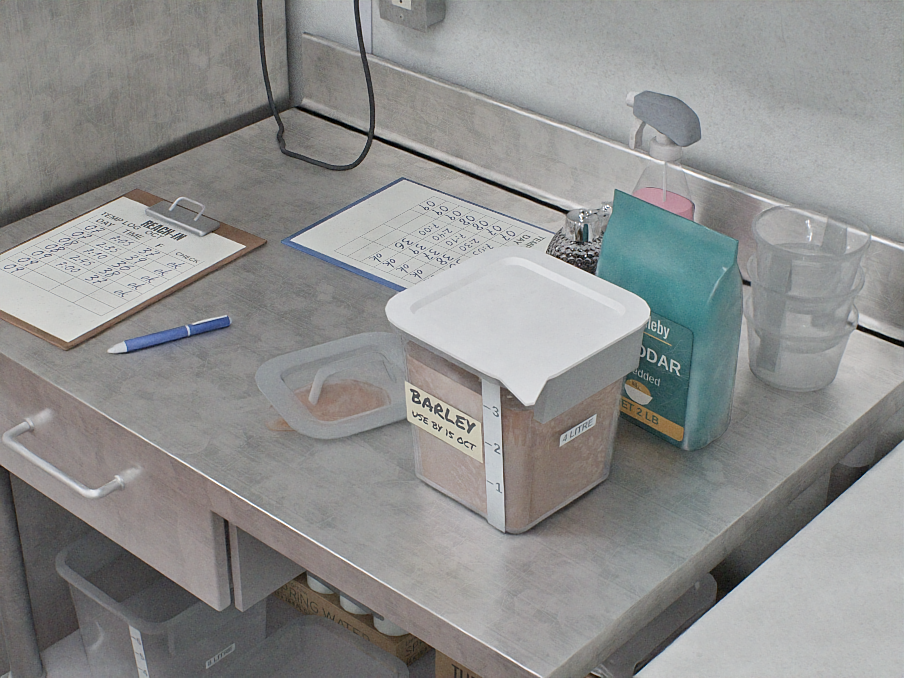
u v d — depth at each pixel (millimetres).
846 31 1750
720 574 2202
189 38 2178
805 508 2054
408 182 2130
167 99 2187
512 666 1375
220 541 1662
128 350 1779
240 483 1580
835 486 1883
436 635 1432
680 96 1934
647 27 1927
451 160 2195
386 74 2221
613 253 1612
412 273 1924
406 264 1943
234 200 2094
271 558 1710
